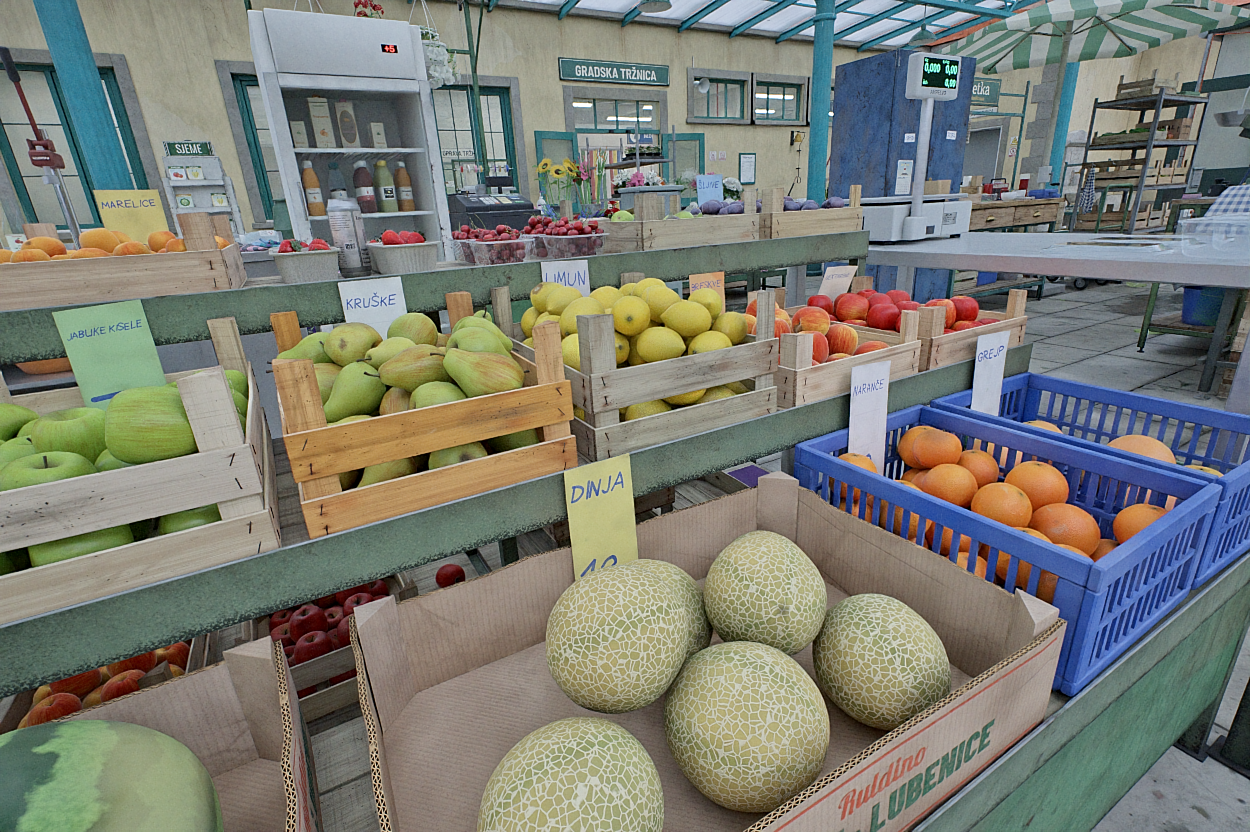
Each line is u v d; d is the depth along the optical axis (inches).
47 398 29.76
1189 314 132.89
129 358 31.07
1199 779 40.04
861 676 21.92
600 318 27.29
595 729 18.26
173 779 16.31
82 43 152.11
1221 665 37.87
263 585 22.39
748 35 410.59
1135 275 41.79
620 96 376.87
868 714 22.15
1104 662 25.44
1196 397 108.61
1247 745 40.02
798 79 441.53
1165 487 29.44
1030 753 23.00
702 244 47.87
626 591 20.23
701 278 48.24
